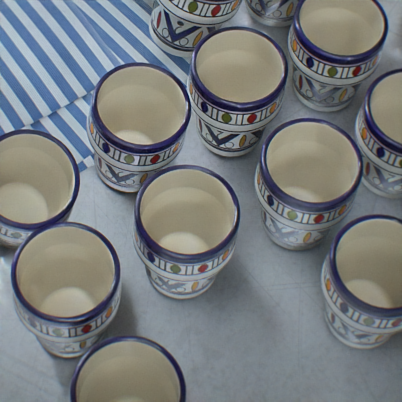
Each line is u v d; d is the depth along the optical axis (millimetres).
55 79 669
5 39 685
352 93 654
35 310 526
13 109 657
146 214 580
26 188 621
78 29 688
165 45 674
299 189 630
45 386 574
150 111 628
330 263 544
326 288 556
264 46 620
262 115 603
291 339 591
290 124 585
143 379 546
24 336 588
